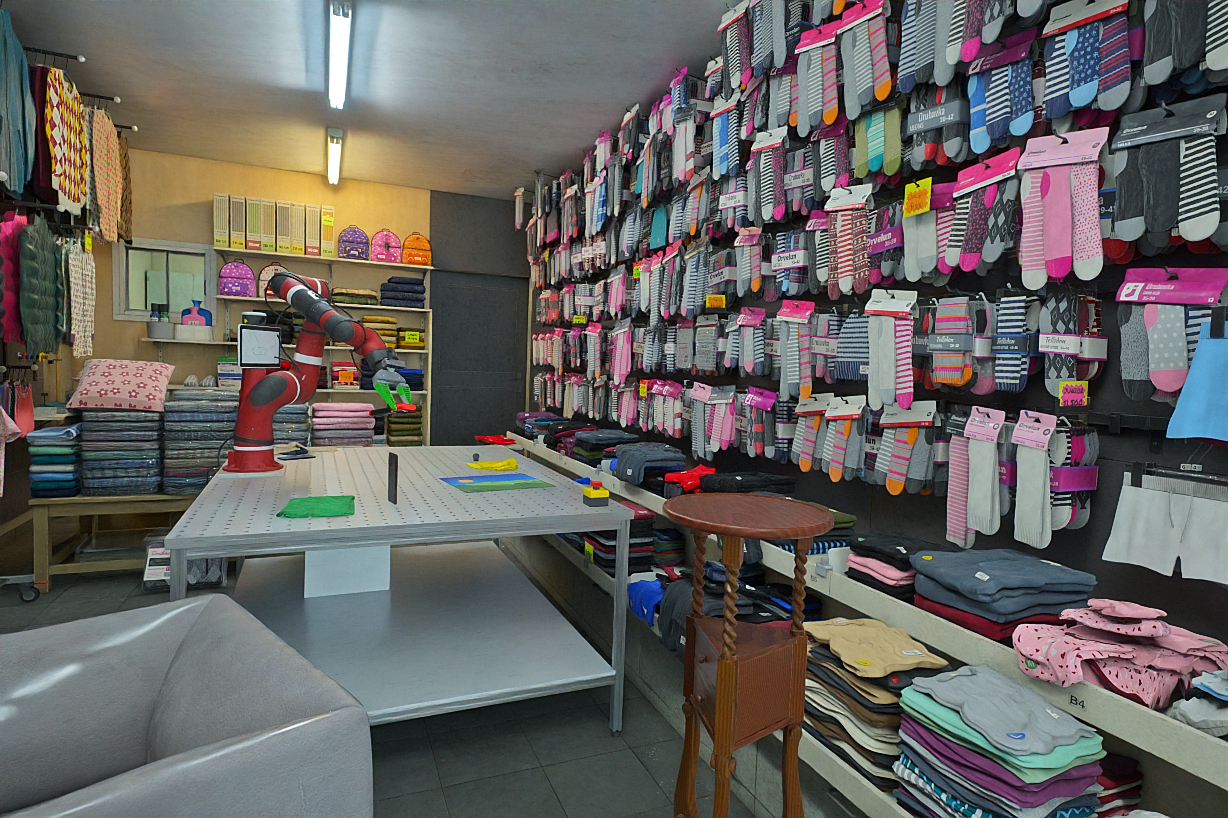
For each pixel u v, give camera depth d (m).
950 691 1.387
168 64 3.772
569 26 3.137
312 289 2.583
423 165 5.498
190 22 3.276
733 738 1.146
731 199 3.142
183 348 5.633
